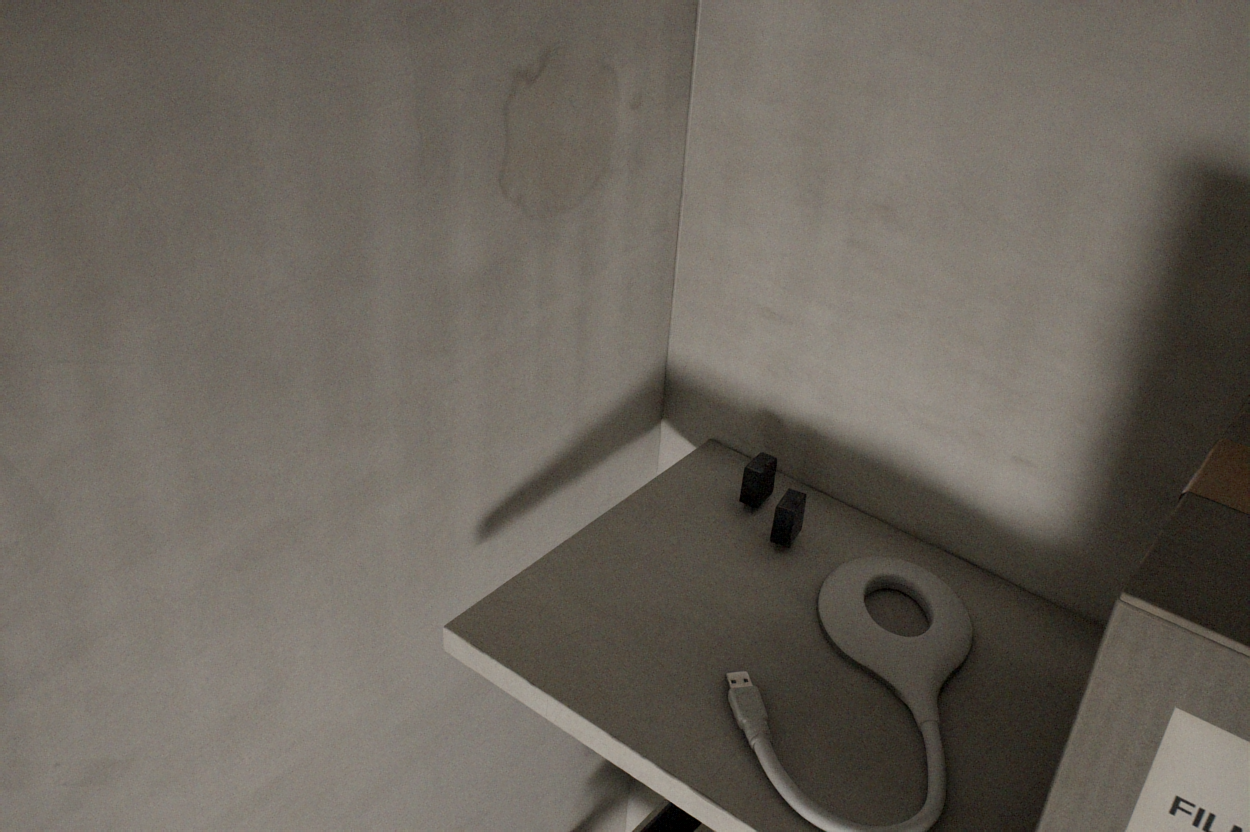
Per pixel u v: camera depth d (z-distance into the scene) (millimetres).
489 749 869
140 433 536
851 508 804
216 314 543
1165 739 450
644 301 808
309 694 692
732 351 821
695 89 760
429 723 797
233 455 582
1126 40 594
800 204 744
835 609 709
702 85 755
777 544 770
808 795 610
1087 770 477
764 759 617
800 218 748
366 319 616
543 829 982
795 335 784
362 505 667
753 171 756
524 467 772
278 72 521
